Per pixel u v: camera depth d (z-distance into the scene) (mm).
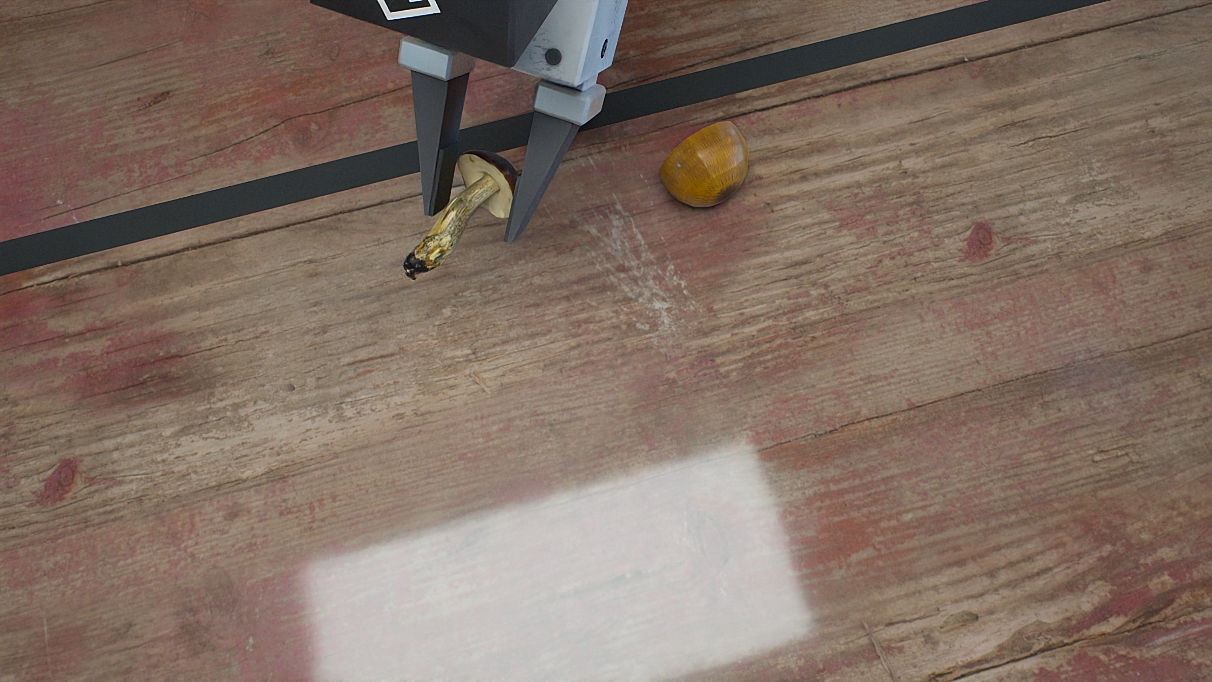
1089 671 436
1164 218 518
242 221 516
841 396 482
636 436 474
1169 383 484
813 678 434
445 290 502
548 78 307
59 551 454
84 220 516
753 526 459
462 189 523
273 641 440
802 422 477
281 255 509
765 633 441
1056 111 541
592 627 442
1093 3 568
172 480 466
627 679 434
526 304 499
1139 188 524
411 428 475
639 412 479
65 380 484
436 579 450
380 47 556
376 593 447
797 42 558
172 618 443
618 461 470
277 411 478
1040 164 529
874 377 485
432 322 495
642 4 567
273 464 469
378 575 450
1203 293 502
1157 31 561
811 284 503
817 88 547
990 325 495
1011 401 481
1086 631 442
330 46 556
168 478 466
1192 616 444
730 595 447
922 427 476
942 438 474
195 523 459
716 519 460
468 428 475
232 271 505
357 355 489
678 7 566
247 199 520
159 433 474
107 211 518
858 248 511
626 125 538
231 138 534
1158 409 480
